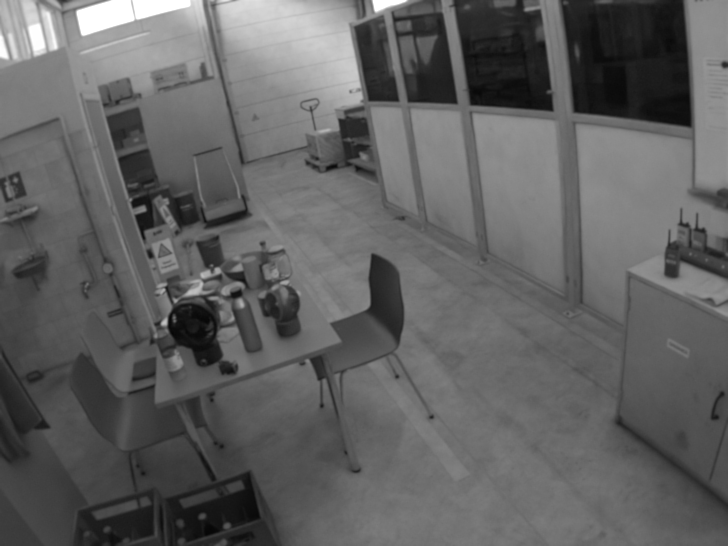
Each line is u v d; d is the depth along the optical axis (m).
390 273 2.371
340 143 8.772
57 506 1.719
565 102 2.556
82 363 2.026
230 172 7.570
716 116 1.648
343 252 4.871
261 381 3.058
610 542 1.580
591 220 2.689
